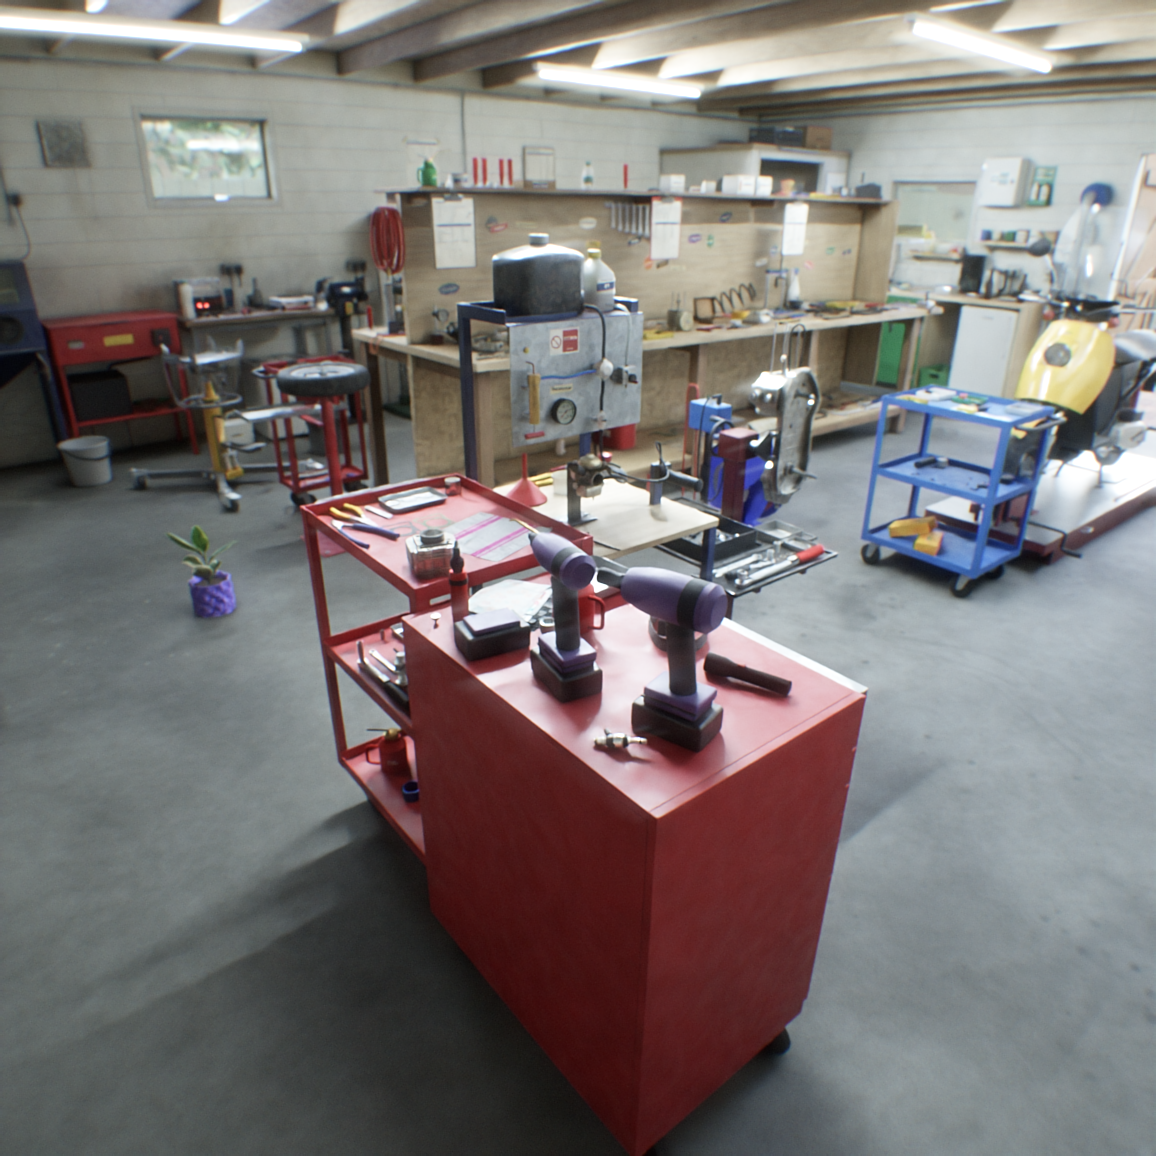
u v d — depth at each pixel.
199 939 1.814
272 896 1.936
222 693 2.748
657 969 1.125
